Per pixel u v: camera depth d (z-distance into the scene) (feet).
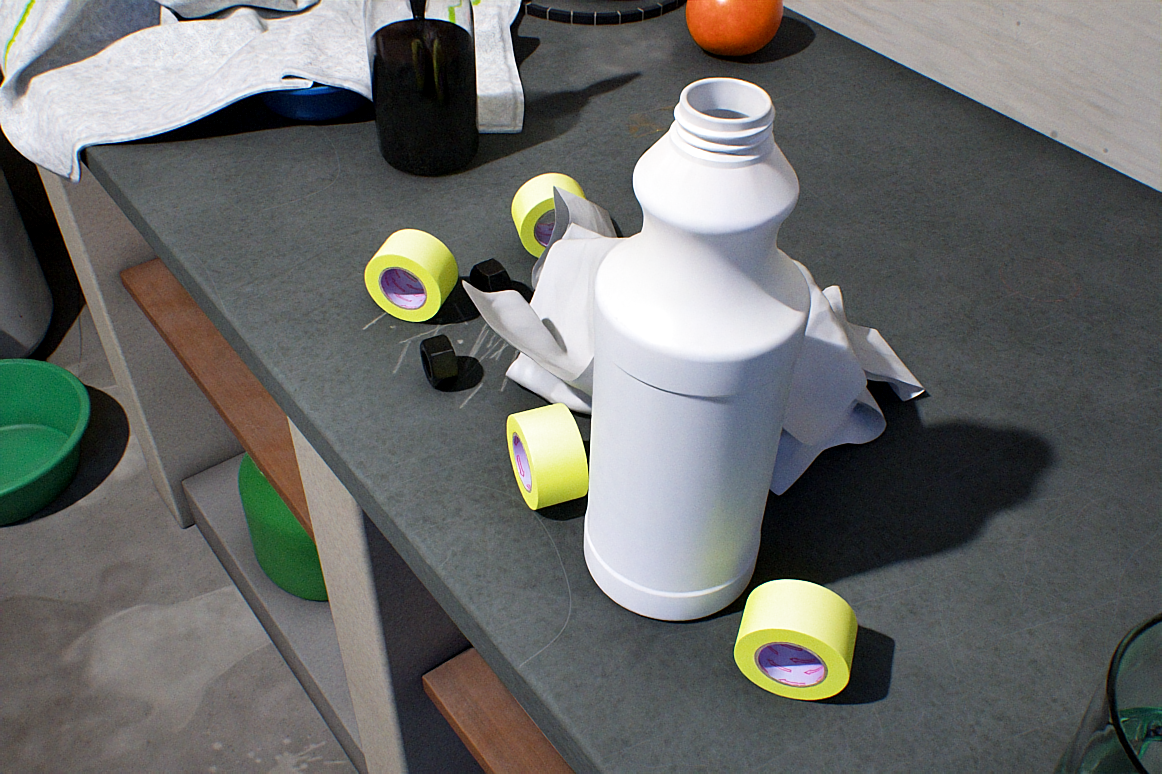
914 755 1.414
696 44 2.899
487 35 2.737
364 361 1.943
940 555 1.656
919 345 2.016
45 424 5.634
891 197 2.380
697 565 1.463
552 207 2.087
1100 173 2.476
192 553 5.095
